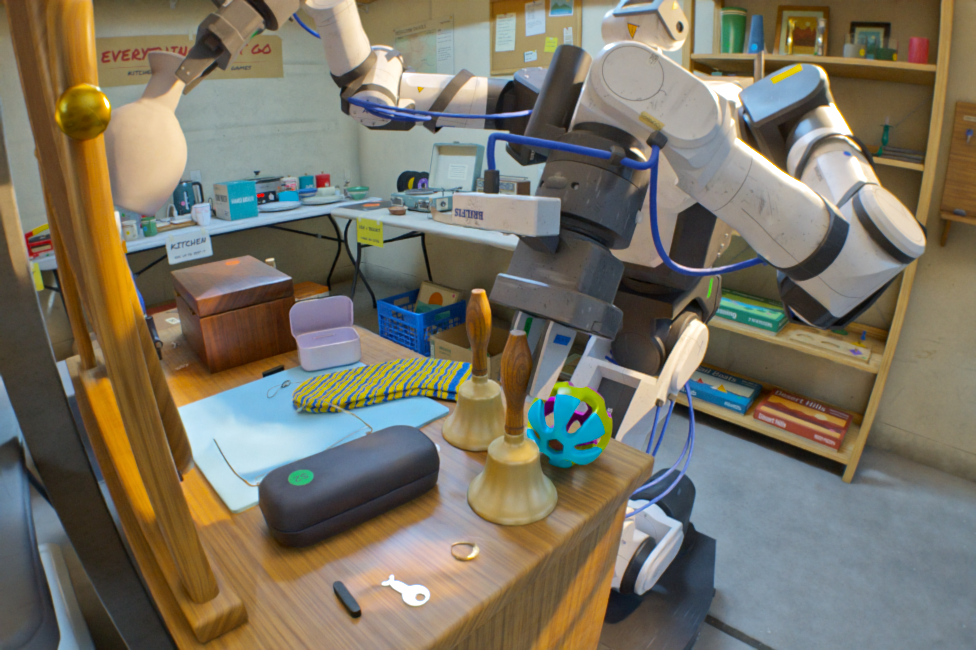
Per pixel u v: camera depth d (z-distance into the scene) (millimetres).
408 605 358
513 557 403
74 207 221
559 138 409
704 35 1957
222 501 459
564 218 402
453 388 642
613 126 393
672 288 813
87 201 223
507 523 437
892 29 1435
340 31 691
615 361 939
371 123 825
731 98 624
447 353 2600
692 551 1267
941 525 1436
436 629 338
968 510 1479
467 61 2928
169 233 2469
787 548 1451
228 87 3087
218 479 483
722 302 2000
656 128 367
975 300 1496
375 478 429
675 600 1123
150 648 927
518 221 347
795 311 453
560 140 407
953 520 1447
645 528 1184
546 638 506
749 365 2268
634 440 849
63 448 736
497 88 818
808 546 1447
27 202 2427
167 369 724
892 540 1413
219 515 440
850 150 471
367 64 757
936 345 1642
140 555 385
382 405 624
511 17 2602
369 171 3911
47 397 702
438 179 3023
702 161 377
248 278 754
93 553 806
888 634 1096
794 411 1943
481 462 525
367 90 766
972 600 1128
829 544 1442
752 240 412
